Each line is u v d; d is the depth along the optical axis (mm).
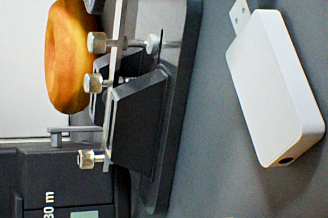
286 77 163
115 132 264
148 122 267
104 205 344
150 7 287
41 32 556
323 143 160
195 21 242
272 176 186
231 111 215
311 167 165
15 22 548
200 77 244
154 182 281
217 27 227
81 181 340
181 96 257
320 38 161
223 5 222
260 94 175
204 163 240
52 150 338
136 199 339
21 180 347
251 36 180
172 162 272
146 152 275
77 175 340
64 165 338
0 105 540
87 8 263
